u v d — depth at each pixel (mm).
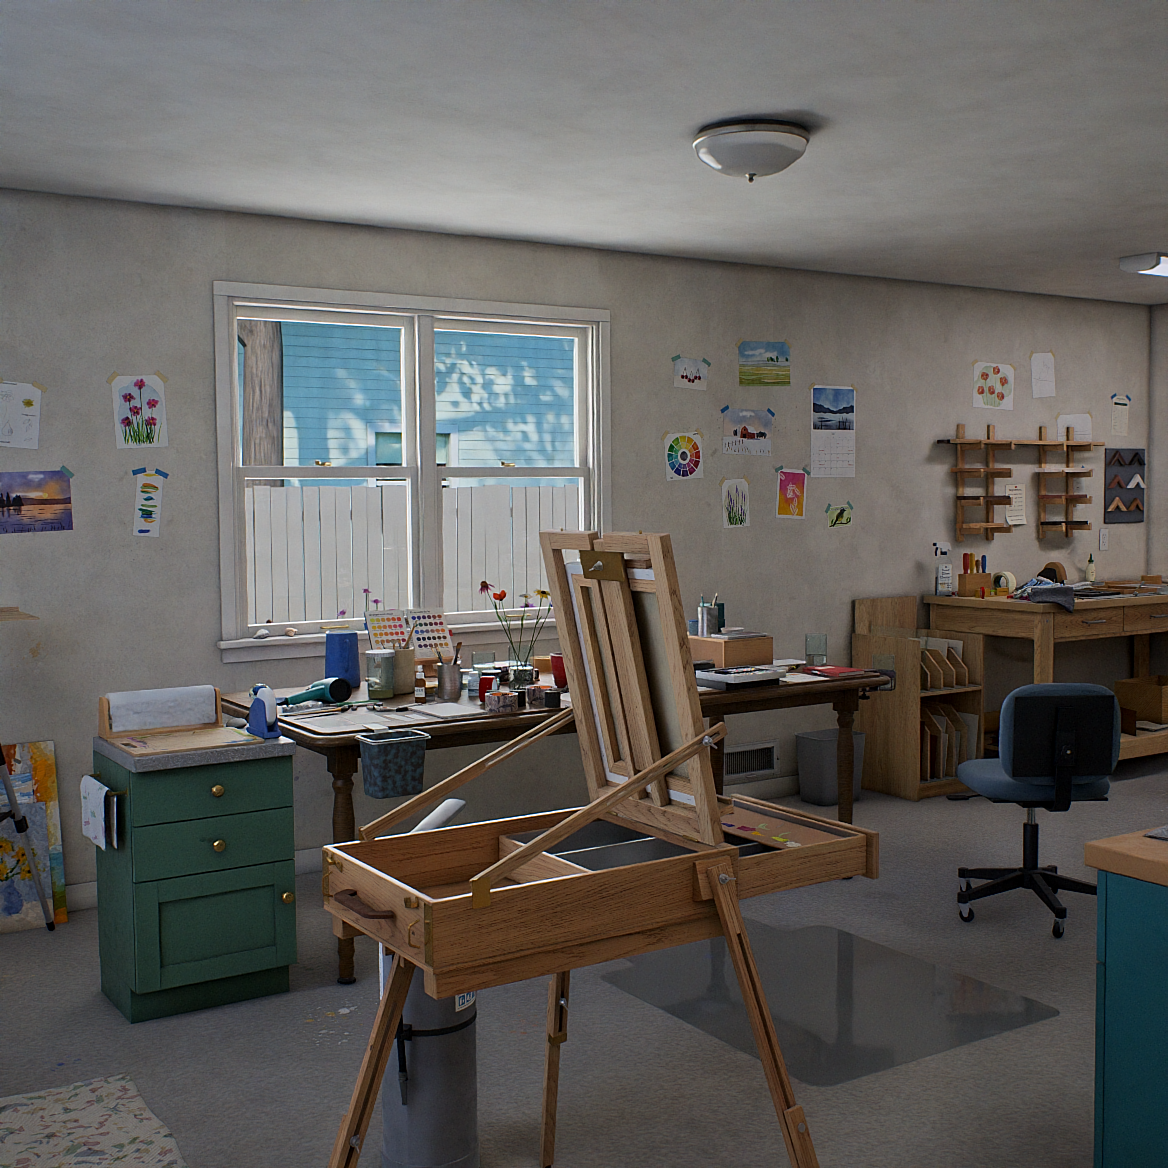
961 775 4832
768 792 6622
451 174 4557
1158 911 2179
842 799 5208
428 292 5567
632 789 2225
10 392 4750
